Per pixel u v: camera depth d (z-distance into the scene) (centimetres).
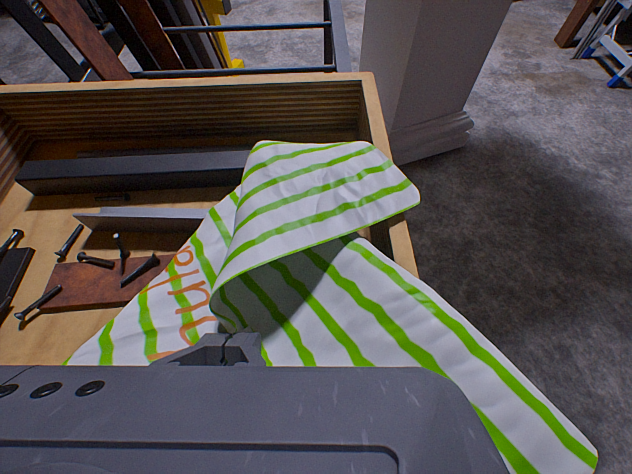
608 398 73.0
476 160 115.3
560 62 149.2
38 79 149.9
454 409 8.6
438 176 111.4
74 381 10.8
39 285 23.8
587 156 115.3
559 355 78.3
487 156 116.3
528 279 89.5
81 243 25.8
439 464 7.0
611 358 77.7
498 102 133.6
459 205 104.2
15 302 23.1
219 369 11.4
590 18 172.0
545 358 78.0
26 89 27.3
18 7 27.9
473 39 84.6
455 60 88.4
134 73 43.1
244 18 179.9
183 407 9.4
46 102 28.1
